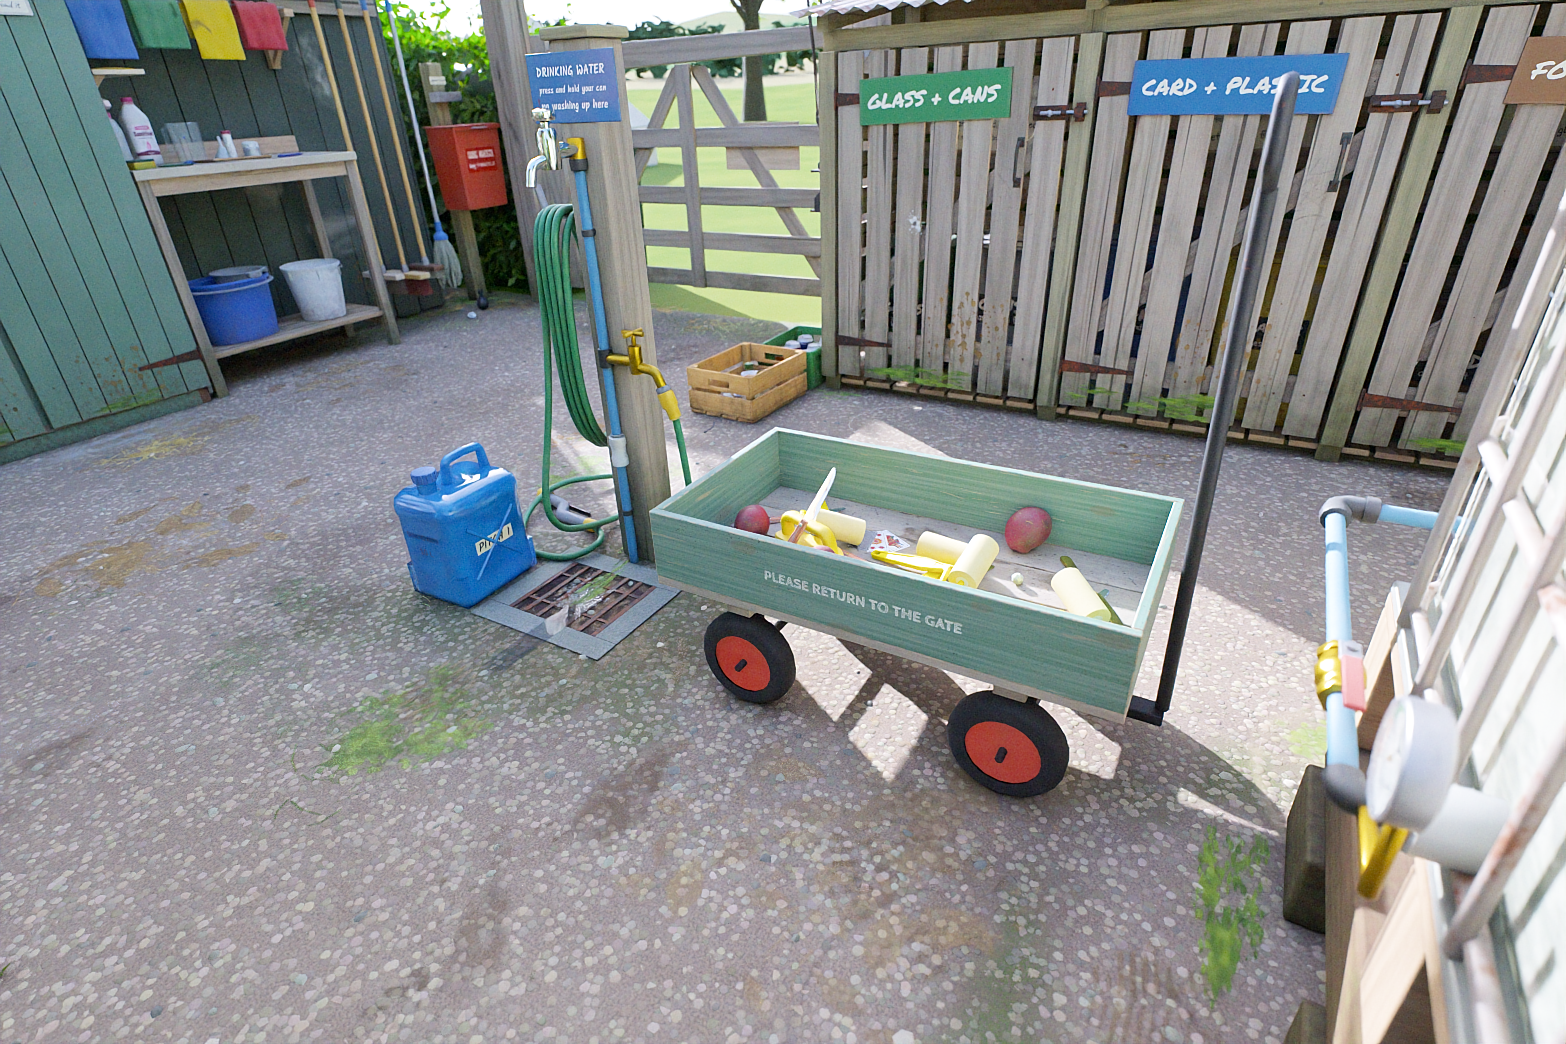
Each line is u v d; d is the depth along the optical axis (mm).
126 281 2957
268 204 3756
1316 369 2248
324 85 3857
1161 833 1231
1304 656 1586
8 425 2757
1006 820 1265
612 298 1712
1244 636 1650
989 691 1260
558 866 1225
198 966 1105
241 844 1287
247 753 1470
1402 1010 669
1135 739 1407
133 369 3034
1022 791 1274
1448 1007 571
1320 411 2286
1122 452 2477
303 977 1082
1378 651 1019
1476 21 1809
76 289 2838
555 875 1211
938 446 2578
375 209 4202
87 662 1739
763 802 1318
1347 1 1927
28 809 1372
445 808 1335
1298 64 1987
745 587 1365
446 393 3264
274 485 2527
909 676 1583
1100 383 2561
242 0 3495
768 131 3664
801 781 1354
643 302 1767
